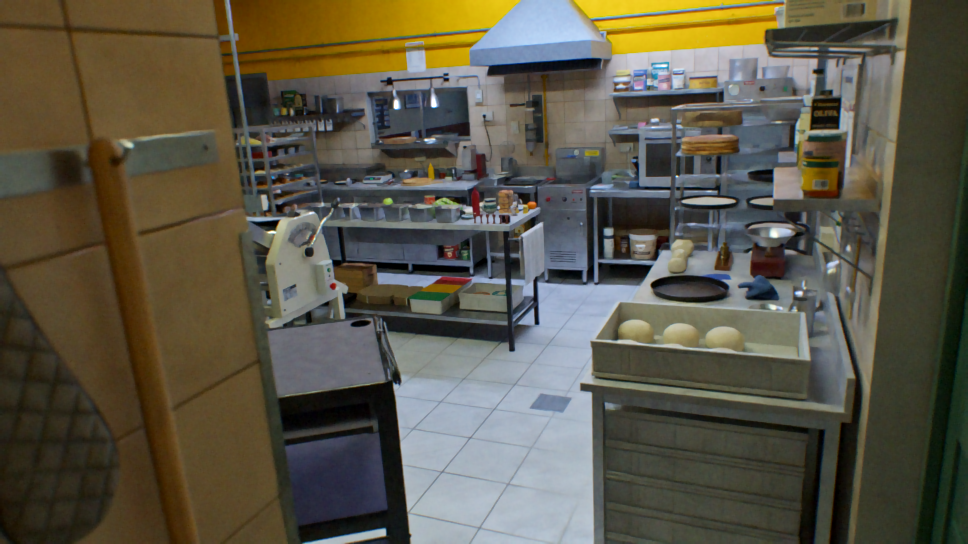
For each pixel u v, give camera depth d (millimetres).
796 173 2101
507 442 3496
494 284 5103
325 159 7670
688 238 6348
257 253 3250
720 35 5783
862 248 1892
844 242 2261
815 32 1831
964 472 1438
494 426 3669
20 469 613
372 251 6914
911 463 1640
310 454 2171
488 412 3830
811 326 2264
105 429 698
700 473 2105
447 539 2767
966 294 1455
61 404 646
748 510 2077
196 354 868
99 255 734
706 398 1900
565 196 5925
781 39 2148
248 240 941
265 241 3081
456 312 4889
